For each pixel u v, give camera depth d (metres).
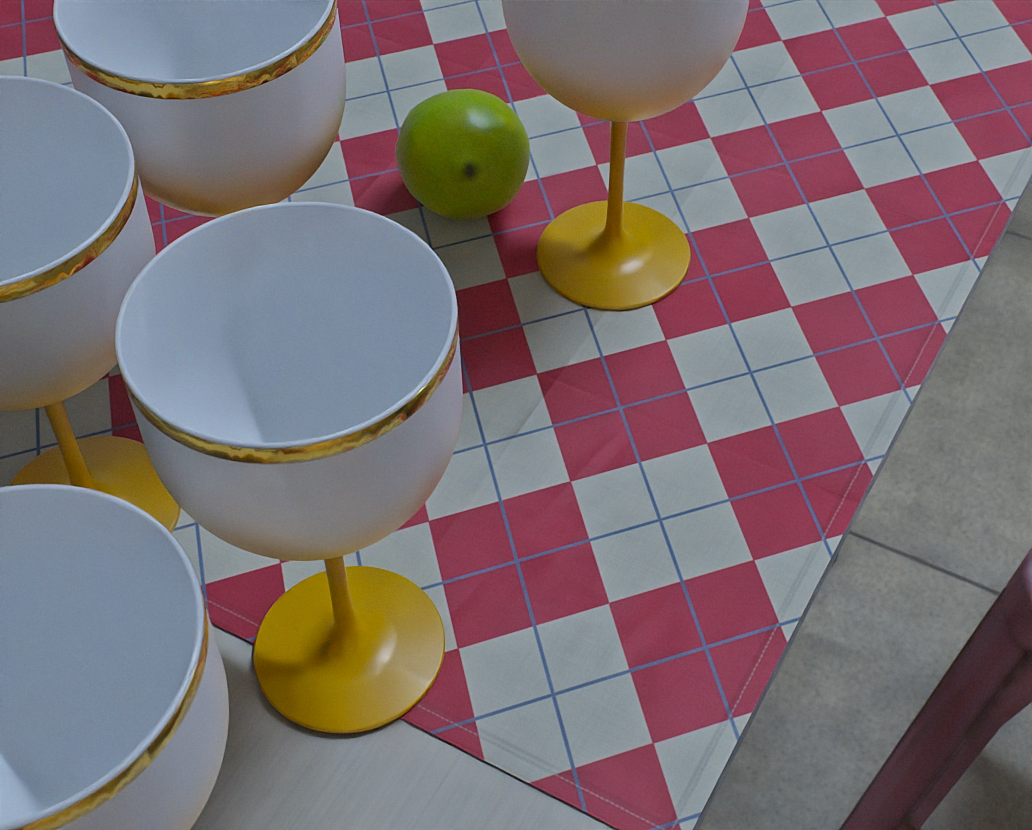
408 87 0.861
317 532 0.475
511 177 0.750
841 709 1.415
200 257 0.509
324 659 0.612
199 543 0.658
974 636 1.047
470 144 0.738
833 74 0.865
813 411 0.704
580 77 0.628
